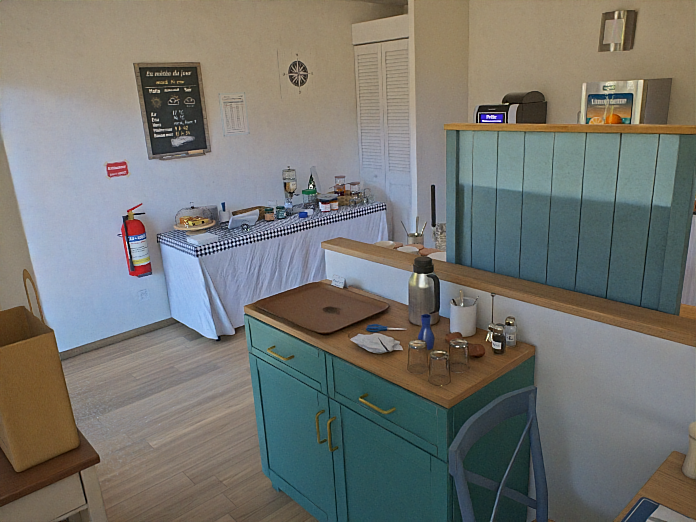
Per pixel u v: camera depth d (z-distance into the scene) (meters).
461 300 1.894
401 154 4.976
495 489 1.498
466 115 5.145
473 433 1.430
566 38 4.320
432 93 4.778
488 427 1.483
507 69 4.752
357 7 5.039
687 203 1.467
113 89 3.783
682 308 2.010
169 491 2.527
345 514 2.024
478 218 2.006
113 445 2.890
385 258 2.212
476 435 1.445
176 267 4.060
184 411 3.169
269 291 4.218
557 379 1.760
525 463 1.875
